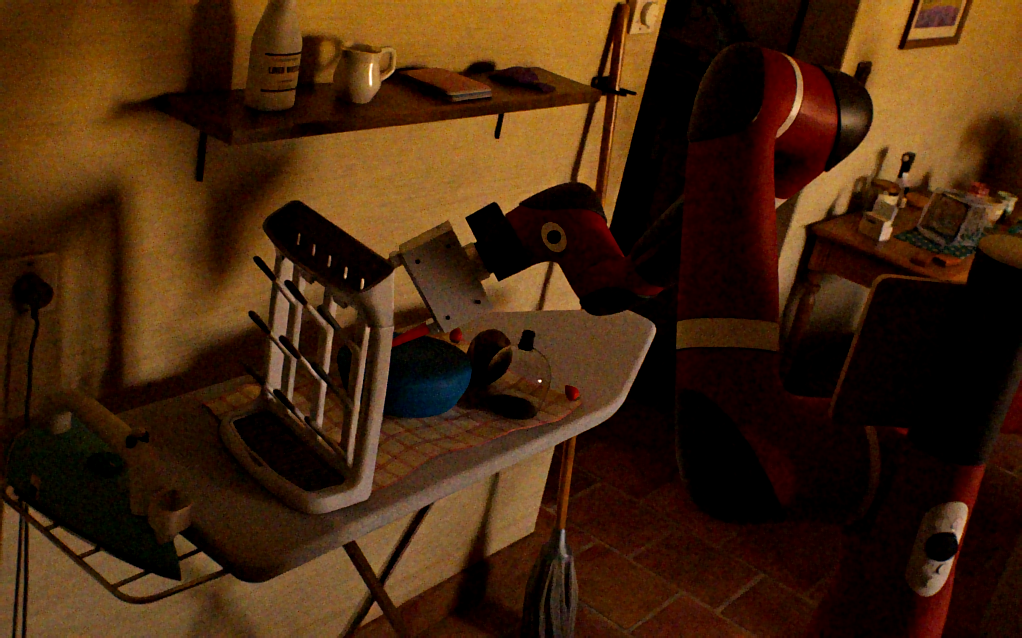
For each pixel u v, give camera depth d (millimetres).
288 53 1603
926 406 1210
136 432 1378
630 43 2433
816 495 1244
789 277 3630
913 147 4022
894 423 1230
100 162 1571
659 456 3687
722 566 3209
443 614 2775
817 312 3950
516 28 2129
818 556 3348
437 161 2108
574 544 3166
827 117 1353
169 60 1590
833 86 1356
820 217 3627
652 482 3537
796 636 2993
